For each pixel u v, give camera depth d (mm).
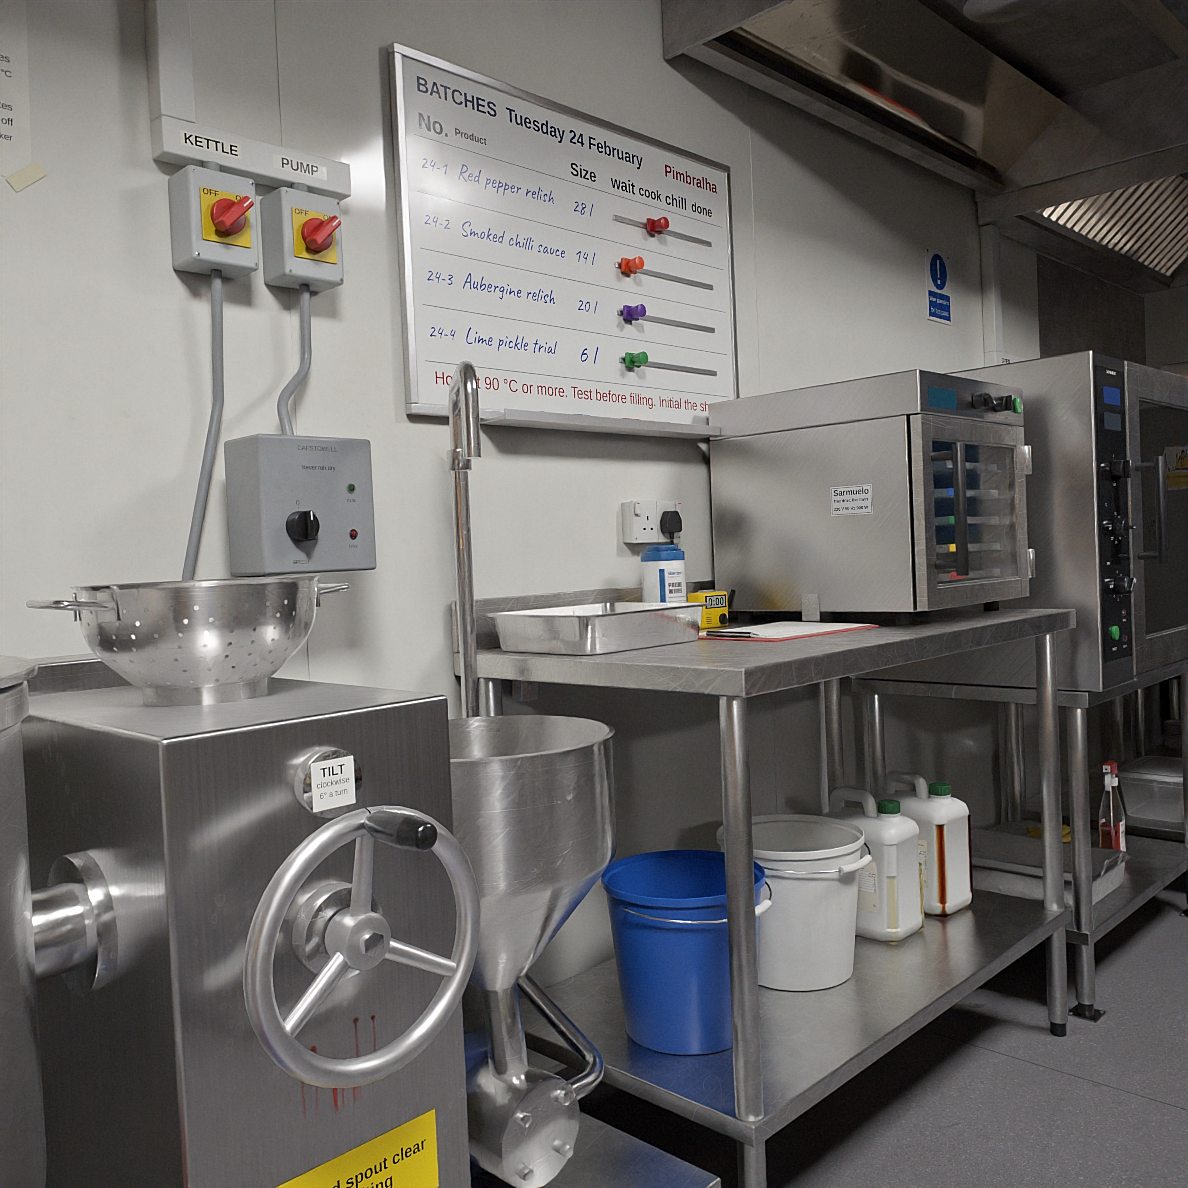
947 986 1883
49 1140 1070
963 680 2468
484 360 1887
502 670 1753
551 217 2007
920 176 3077
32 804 1055
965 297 3272
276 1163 902
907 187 3022
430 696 1028
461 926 964
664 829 2243
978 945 2066
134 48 1473
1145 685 2534
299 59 1654
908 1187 1750
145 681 1025
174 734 855
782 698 2554
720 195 2377
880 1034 1711
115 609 980
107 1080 951
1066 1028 2286
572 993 1925
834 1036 1712
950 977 1921
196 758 857
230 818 877
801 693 2612
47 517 1385
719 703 1469
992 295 3327
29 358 1372
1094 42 2779
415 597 1797
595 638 1670
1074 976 2552
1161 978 2519
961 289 3254
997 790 3388
